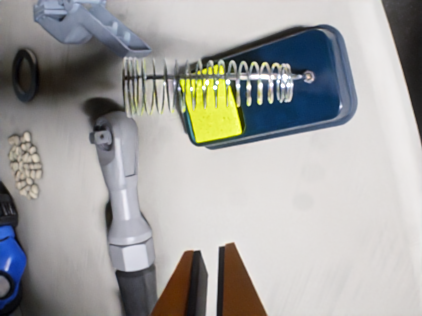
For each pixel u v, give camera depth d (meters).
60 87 0.472
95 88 0.430
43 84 0.495
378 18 0.261
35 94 0.508
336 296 0.294
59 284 0.541
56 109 0.483
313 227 0.299
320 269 0.299
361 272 0.280
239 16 0.312
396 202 0.259
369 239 0.273
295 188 0.303
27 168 0.529
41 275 0.571
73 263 0.508
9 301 0.573
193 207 0.368
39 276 0.576
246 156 0.326
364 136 0.267
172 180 0.379
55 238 0.527
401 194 0.257
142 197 0.407
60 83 0.471
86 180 0.463
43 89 0.496
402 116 0.258
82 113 0.450
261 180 0.321
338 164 0.281
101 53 0.417
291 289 0.317
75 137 0.465
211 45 0.332
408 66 0.930
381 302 0.273
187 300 0.103
